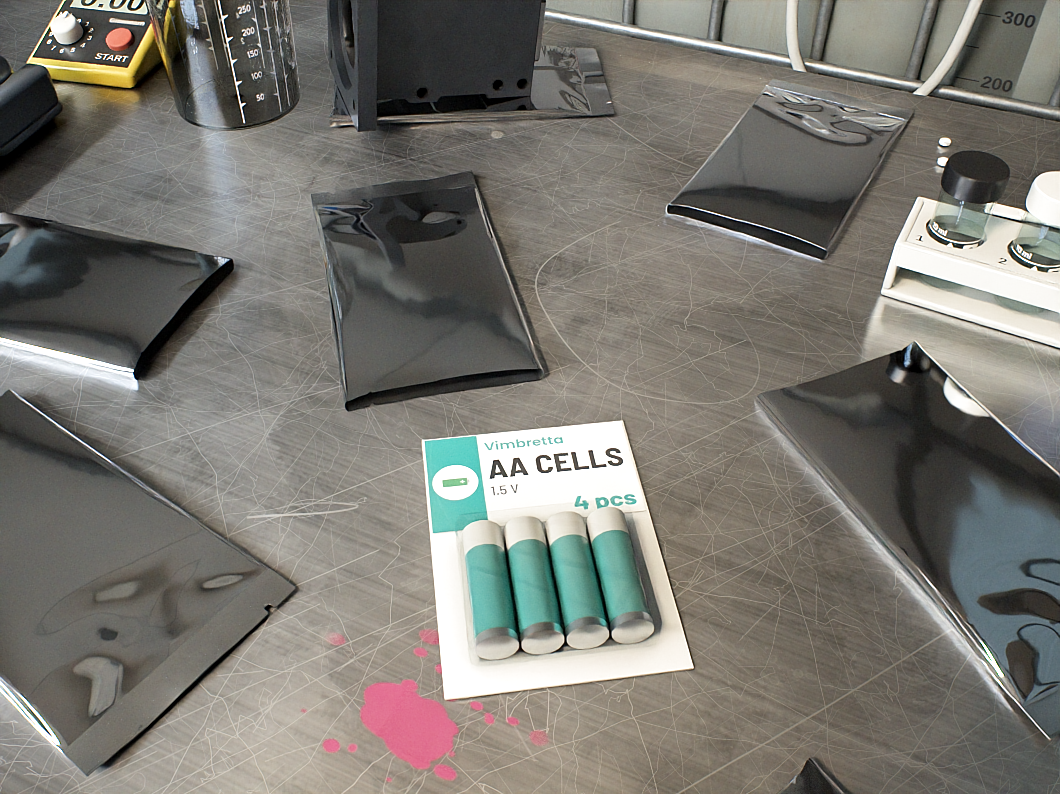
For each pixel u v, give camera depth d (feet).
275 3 1.826
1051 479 1.279
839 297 1.574
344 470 1.317
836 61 5.372
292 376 1.444
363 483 1.301
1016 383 1.436
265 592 1.170
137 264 1.587
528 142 1.902
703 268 1.626
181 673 1.095
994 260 1.479
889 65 5.271
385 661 1.117
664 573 1.194
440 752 1.040
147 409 1.396
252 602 1.160
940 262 1.494
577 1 5.768
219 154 1.869
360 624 1.151
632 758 1.038
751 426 1.375
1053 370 1.456
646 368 1.457
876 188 1.793
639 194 1.778
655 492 1.291
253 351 1.482
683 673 1.107
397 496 1.286
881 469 1.286
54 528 1.218
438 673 1.107
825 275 1.613
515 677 1.096
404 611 1.163
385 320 1.493
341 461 1.328
